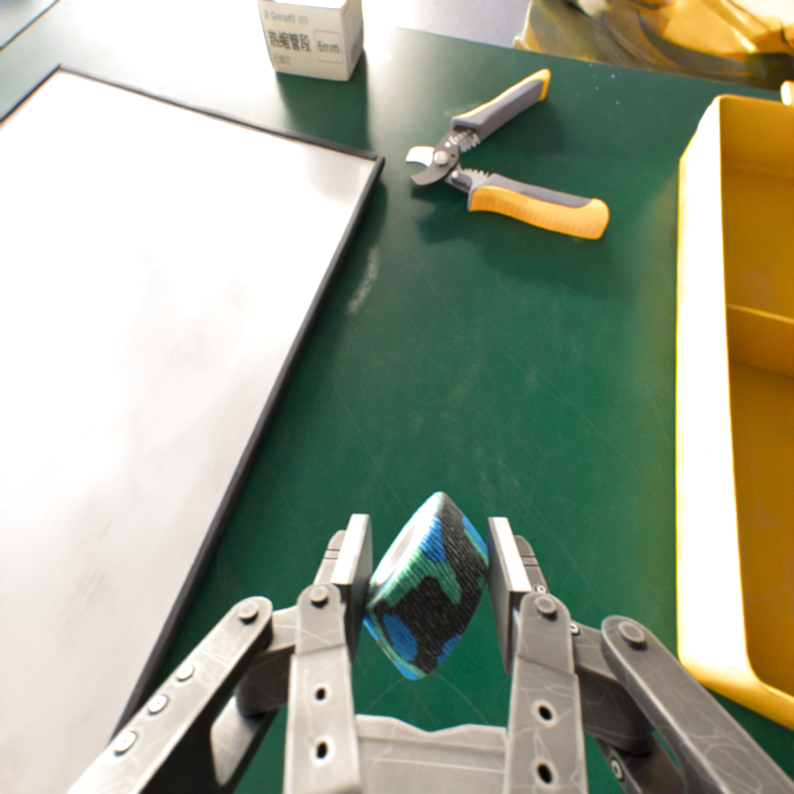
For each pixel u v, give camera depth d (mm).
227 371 274
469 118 361
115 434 260
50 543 234
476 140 359
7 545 235
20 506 244
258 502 246
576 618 212
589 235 314
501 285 303
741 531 221
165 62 456
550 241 318
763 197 317
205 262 316
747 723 192
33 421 267
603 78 398
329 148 364
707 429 216
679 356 263
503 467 247
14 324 301
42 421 266
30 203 355
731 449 198
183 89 434
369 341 289
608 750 88
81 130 395
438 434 258
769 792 61
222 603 224
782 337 237
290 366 271
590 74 402
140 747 69
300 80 429
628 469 242
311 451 258
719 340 225
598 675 85
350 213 329
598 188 338
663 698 74
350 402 270
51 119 404
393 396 270
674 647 205
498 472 245
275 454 258
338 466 253
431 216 336
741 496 228
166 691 79
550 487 240
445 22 1995
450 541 122
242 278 307
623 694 83
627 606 213
